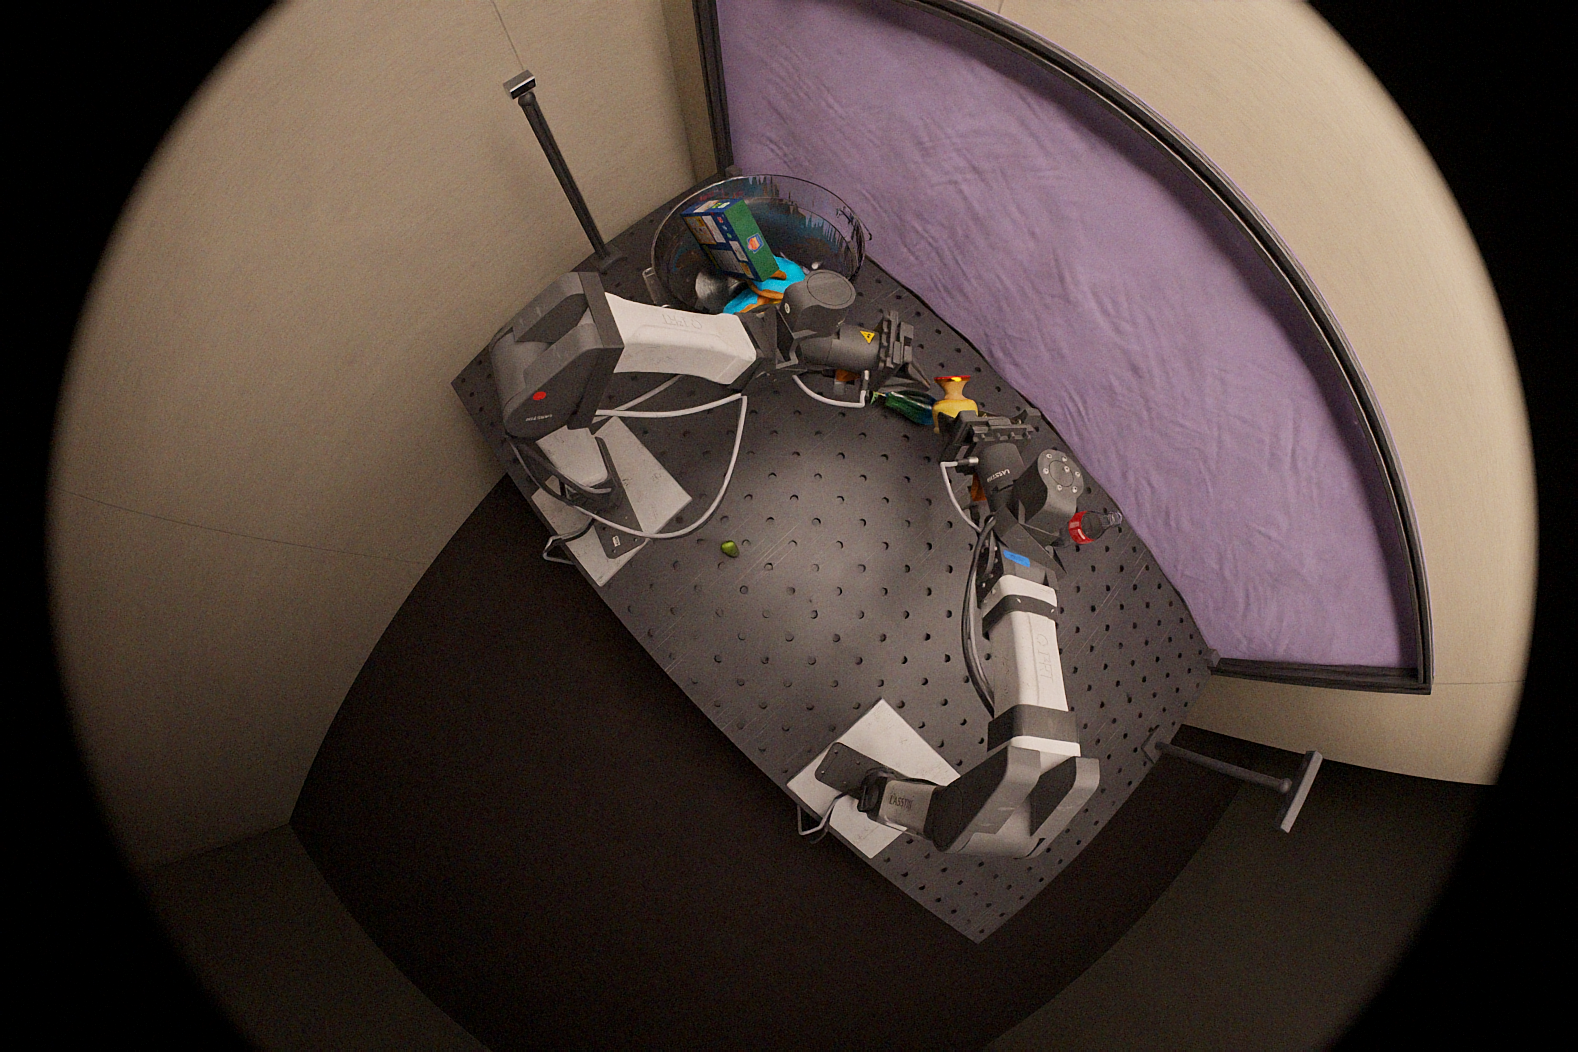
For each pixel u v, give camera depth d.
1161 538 0.681
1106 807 0.669
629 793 1.361
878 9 0.298
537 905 1.281
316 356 0.566
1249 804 1.199
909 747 0.678
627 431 0.738
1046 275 0.518
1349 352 0.177
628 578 0.720
